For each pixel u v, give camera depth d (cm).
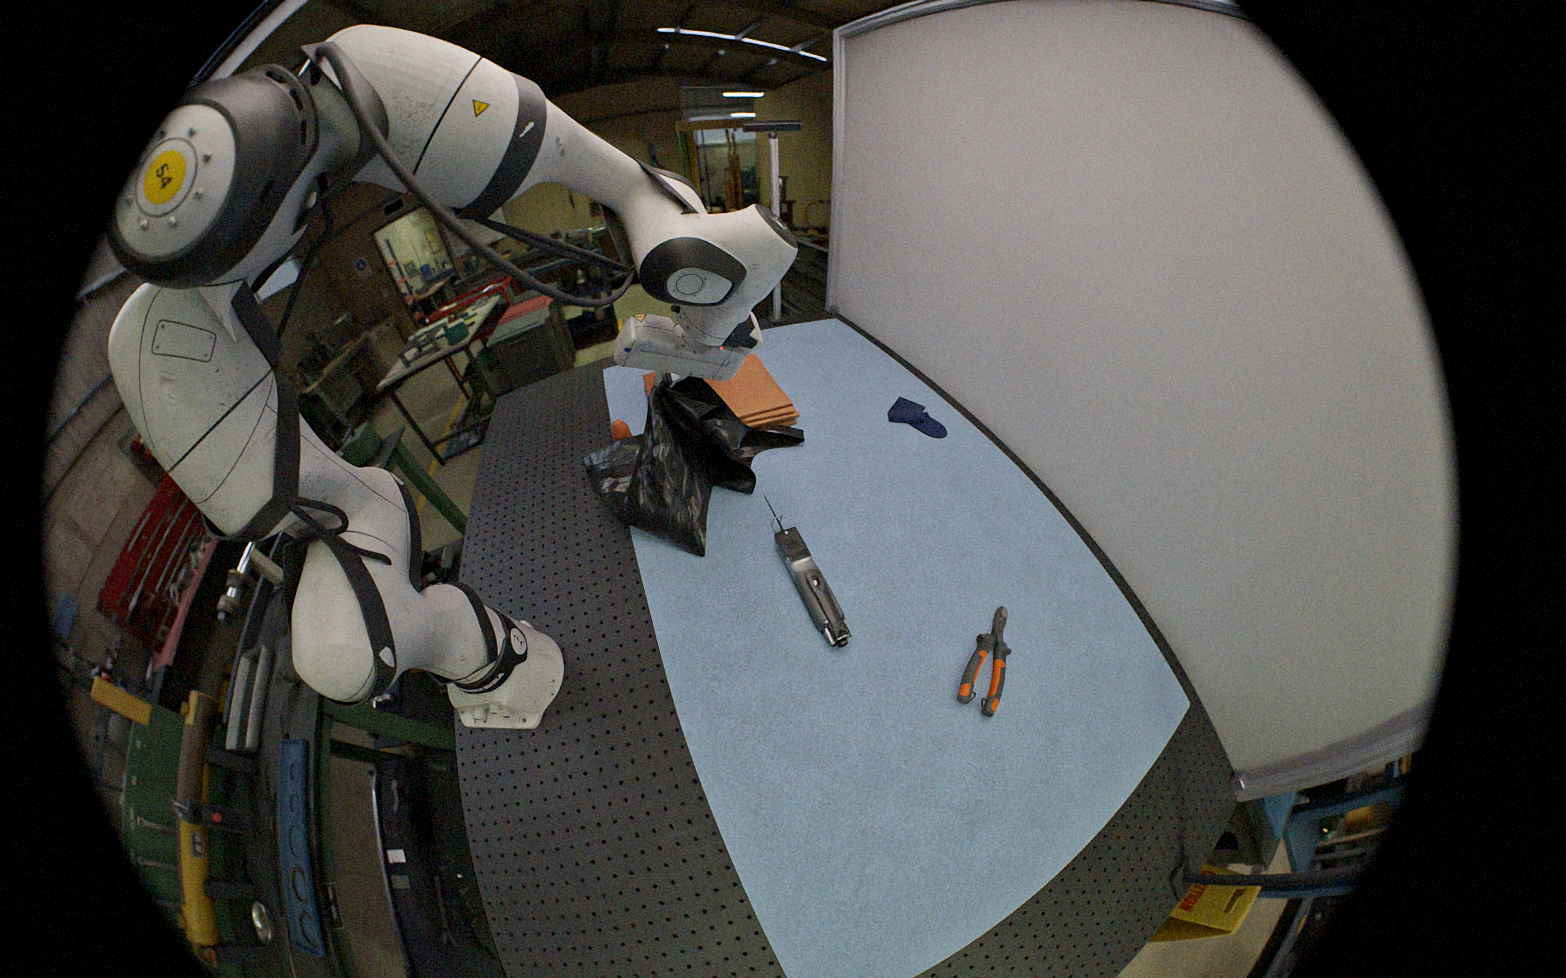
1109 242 32.4
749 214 29.4
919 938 24.2
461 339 163.4
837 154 76.6
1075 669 42.9
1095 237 34.2
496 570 61.3
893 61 42.1
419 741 73.9
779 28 252.7
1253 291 13.7
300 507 14.3
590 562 61.6
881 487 68.2
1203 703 31.9
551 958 22.7
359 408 307.9
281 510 12.2
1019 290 54.8
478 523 69.0
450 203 14.3
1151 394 37.2
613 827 36.0
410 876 57.0
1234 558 27.2
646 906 29.4
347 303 262.6
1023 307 55.9
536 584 59.2
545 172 19.3
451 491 198.1
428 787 79.8
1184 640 37.6
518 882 29.4
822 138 161.2
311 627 14.1
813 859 32.9
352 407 293.8
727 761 41.4
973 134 41.8
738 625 53.3
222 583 97.1
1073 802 30.8
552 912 27.3
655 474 56.5
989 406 76.2
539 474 76.9
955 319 75.0
